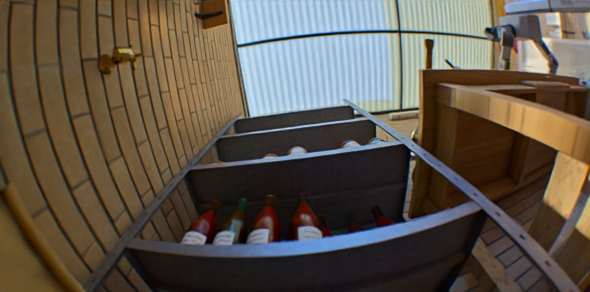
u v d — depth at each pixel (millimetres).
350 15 2003
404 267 375
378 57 2180
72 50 283
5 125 131
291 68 2236
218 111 1254
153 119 614
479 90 424
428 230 340
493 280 303
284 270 365
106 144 400
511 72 563
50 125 237
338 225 795
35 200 180
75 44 289
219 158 1064
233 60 1699
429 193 707
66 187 261
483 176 712
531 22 675
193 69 954
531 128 245
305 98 2353
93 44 348
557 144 178
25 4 127
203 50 1079
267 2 1951
